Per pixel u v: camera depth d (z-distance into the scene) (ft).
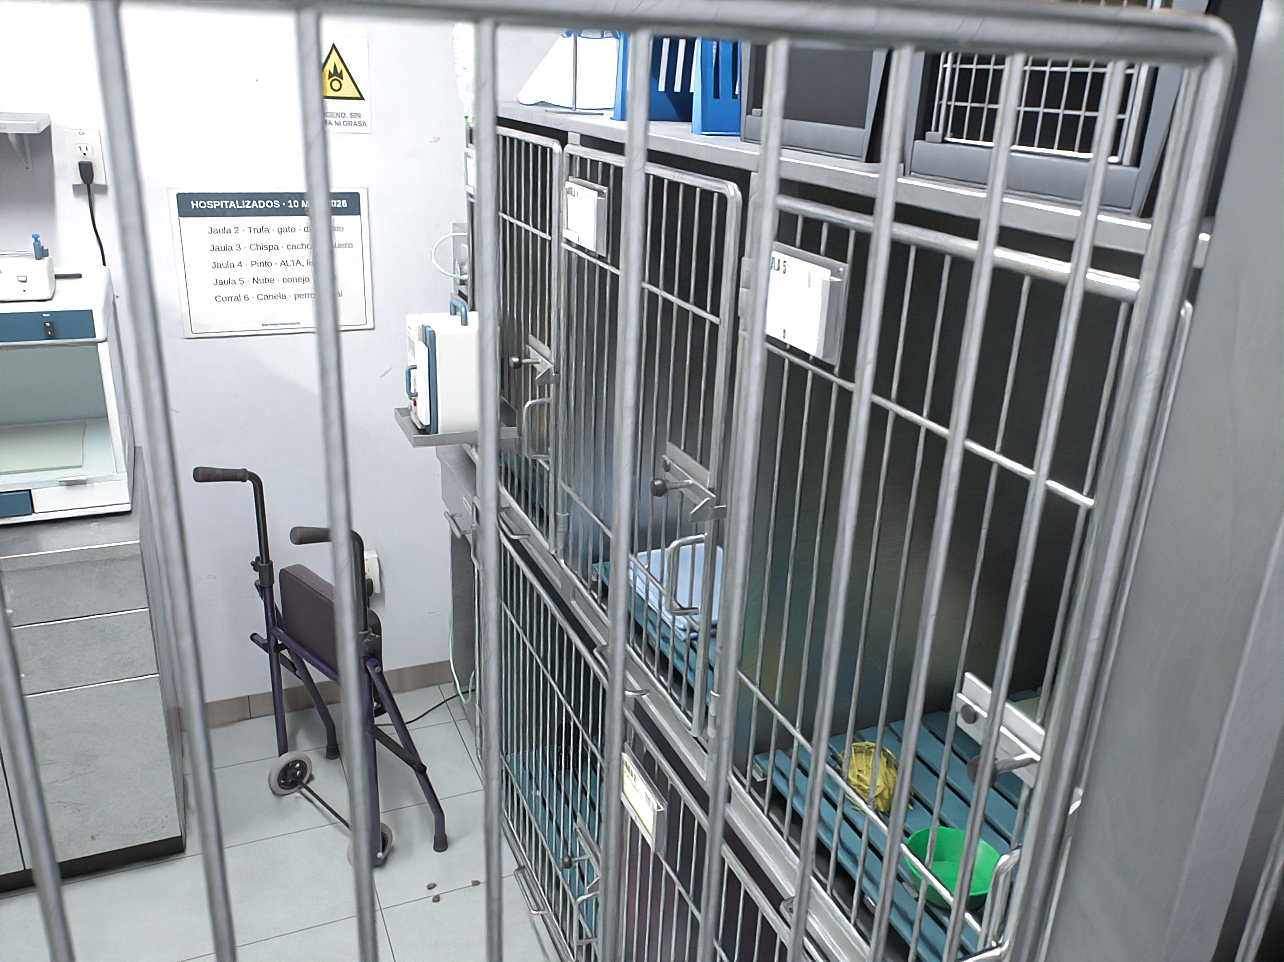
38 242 6.886
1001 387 4.264
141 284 1.056
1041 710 2.541
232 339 8.770
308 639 8.213
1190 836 1.728
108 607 7.204
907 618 4.502
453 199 9.098
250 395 8.983
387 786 9.165
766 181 1.297
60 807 7.554
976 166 2.712
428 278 9.245
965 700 2.733
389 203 8.897
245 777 9.194
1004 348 4.199
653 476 4.586
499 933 1.538
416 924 7.727
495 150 1.155
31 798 1.192
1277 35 1.452
